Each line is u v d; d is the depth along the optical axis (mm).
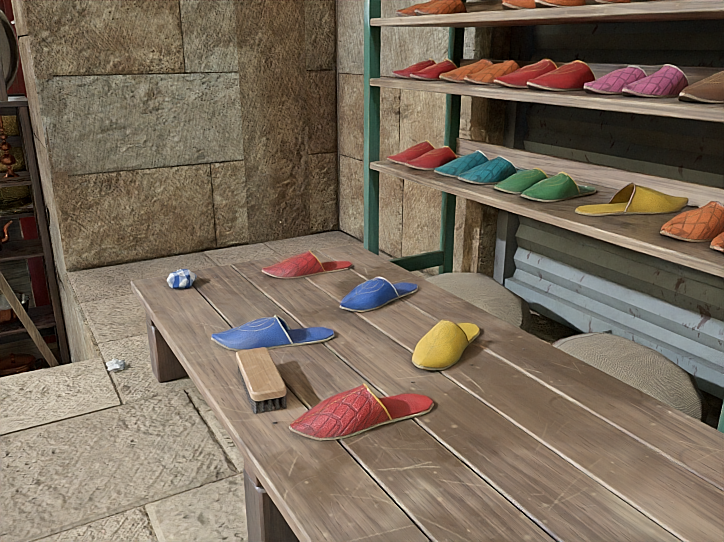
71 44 2292
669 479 920
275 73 2692
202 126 2608
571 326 1999
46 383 1686
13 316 3096
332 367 1238
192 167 2637
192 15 2466
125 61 2396
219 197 2729
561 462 958
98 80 2369
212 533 1170
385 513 854
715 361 1640
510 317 1747
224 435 1462
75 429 1485
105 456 1388
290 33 2675
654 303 1772
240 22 2561
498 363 1254
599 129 1829
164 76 2480
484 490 898
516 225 2184
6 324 3104
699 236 1151
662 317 1747
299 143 2838
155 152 2546
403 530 824
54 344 4068
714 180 1564
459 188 1587
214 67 2563
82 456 1388
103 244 2547
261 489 1038
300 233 2971
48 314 3254
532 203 1435
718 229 1163
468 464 957
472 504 870
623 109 1143
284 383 1102
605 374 1212
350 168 2876
